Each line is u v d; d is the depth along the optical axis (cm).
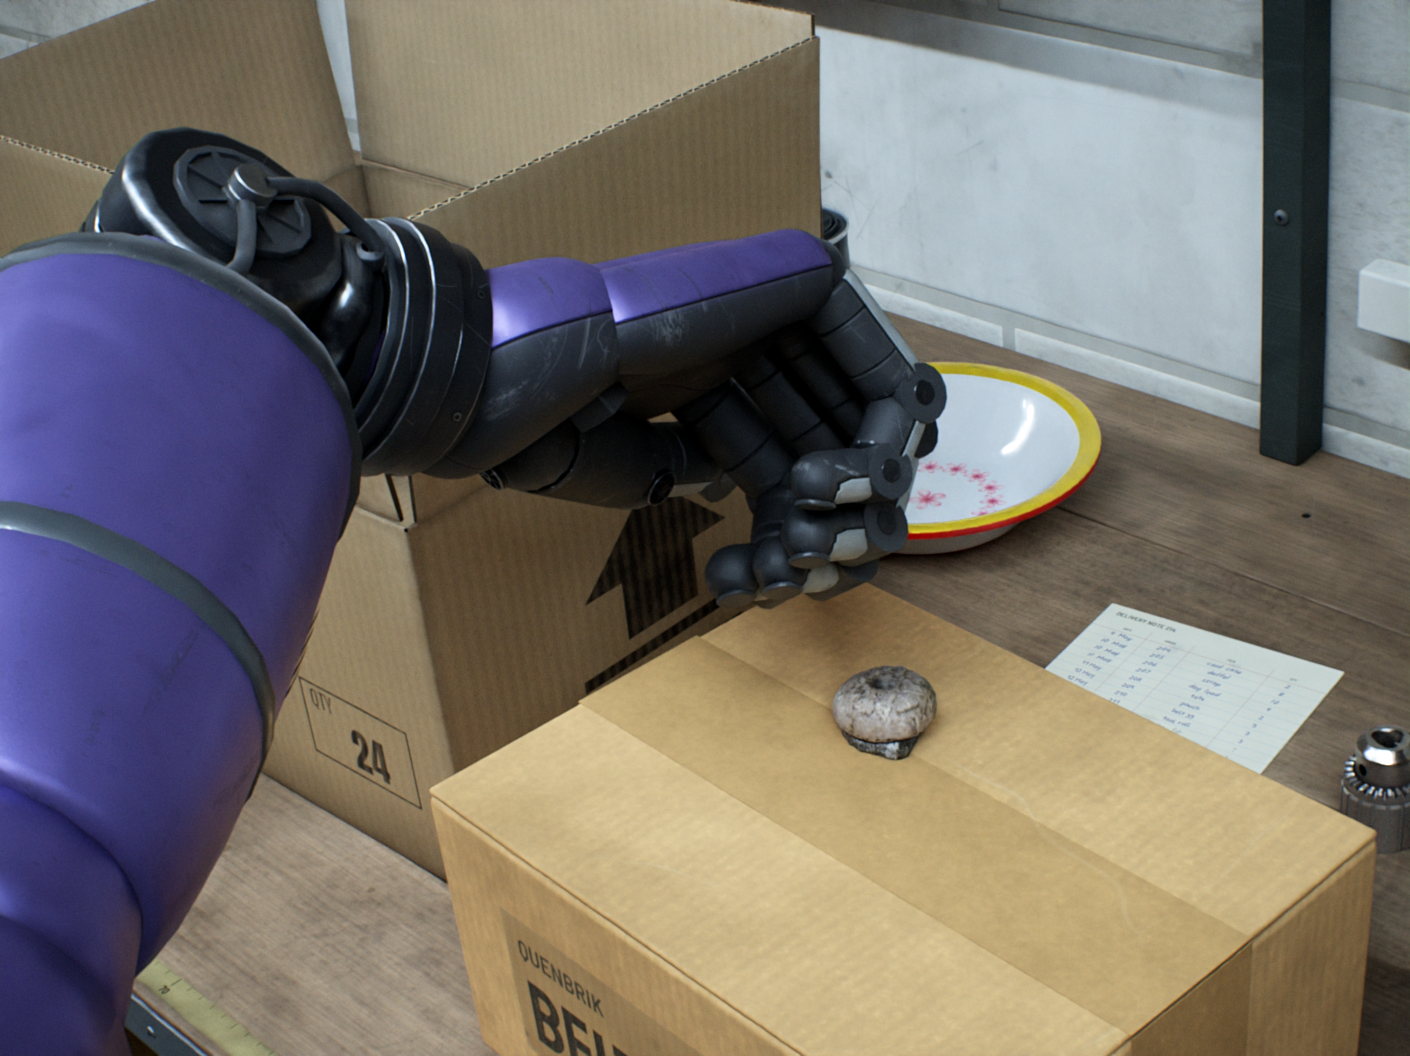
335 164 142.0
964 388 146.8
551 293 78.1
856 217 166.2
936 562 136.0
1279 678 121.6
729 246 83.5
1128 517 138.3
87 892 49.7
